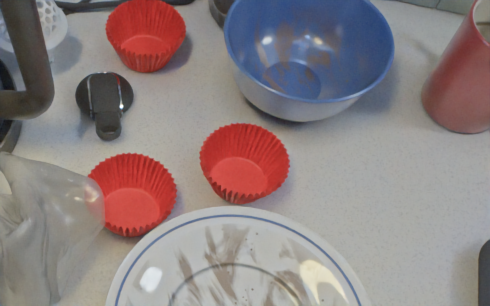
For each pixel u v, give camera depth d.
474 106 0.505
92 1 0.602
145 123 0.538
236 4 0.512
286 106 0.484
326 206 0.504
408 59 0.578
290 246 0.460
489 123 0.525
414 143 0.535
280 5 0.544
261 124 0.540
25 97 0.446
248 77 0.478
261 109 0.515
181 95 0.552
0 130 0.513
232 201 0.494
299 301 0.448
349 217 0.500
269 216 0.467
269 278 0.456
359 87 0.519
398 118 0.546
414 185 0.515
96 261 0.478
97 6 0.585
